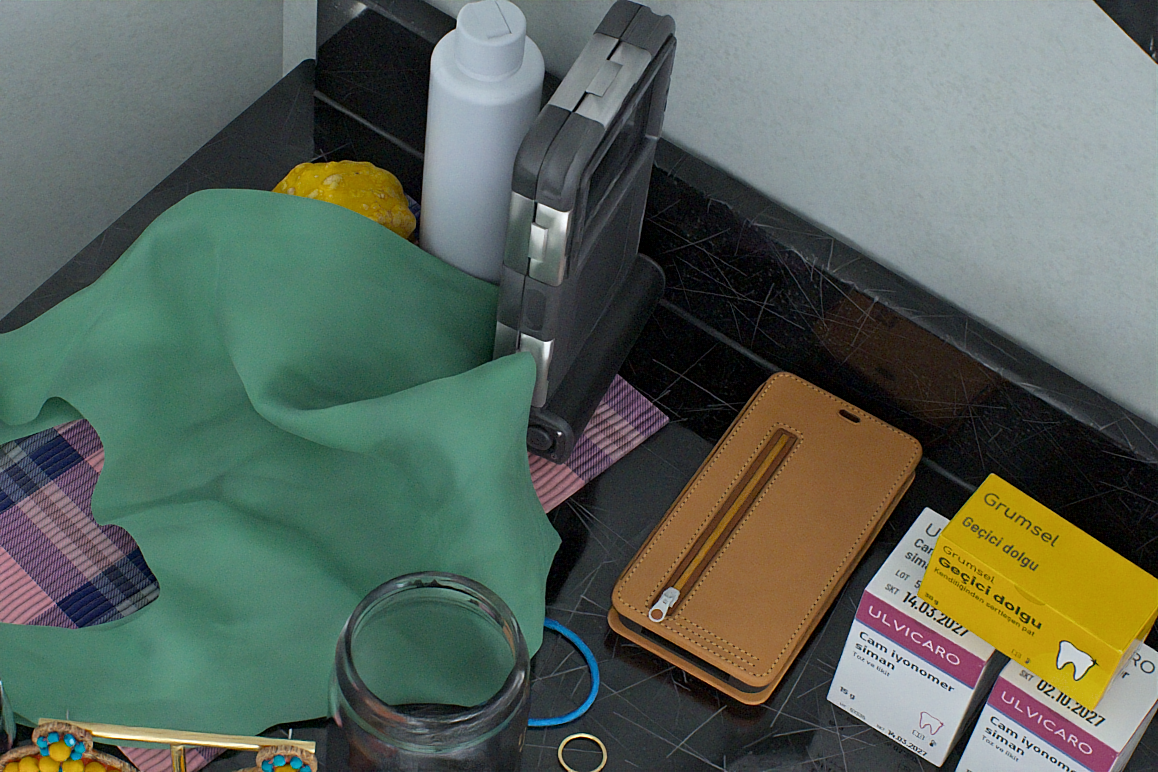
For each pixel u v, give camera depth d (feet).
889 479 3.759
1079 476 3.669
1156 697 3.285
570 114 3.360
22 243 4.507
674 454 3.842
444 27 3.981
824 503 3.723
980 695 3.479
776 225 3.774
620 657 3.611
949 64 3.420
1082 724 3.251
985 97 3.417
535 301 3.525
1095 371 3.622
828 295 3.765
